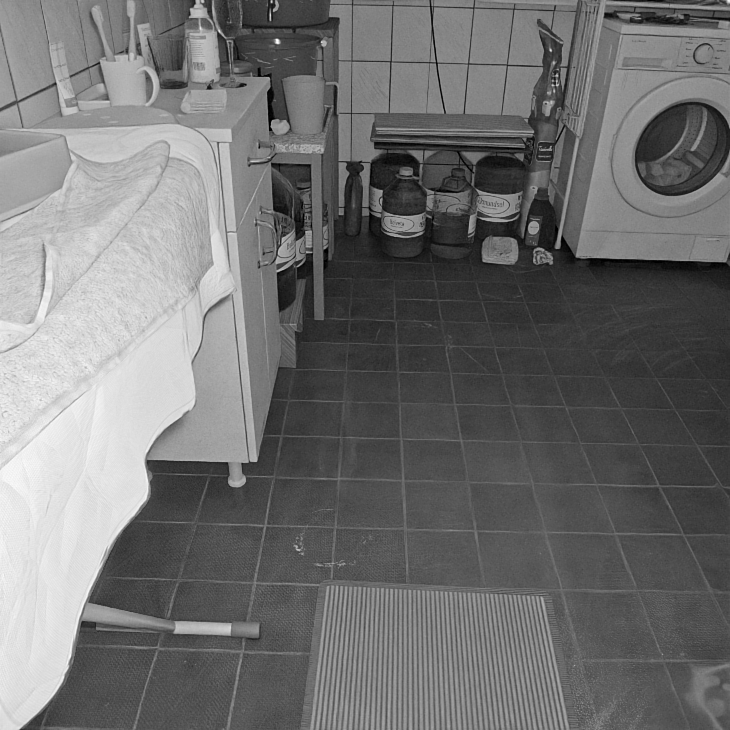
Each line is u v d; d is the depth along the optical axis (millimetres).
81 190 605
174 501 1502
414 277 2492
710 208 2446
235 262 1215
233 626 1201
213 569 1344
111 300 460
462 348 2076
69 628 386
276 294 1725
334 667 1163
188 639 1209
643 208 2421
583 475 1598
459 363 2004
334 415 1779
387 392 1872
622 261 2644
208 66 1366
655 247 2537
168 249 565
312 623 1243
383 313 2255
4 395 350
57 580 374
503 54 2624
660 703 1118
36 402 358
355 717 1088
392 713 1095
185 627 1202
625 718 1095
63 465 379
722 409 1831
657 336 2161
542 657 1185
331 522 1458
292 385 1891
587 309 2307
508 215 2727
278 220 1436
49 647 359
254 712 1096
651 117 2238
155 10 1679
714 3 2278
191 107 1158
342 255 2647
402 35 2594
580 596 1304
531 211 2662
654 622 1254
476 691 1130
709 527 1461
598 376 1958
